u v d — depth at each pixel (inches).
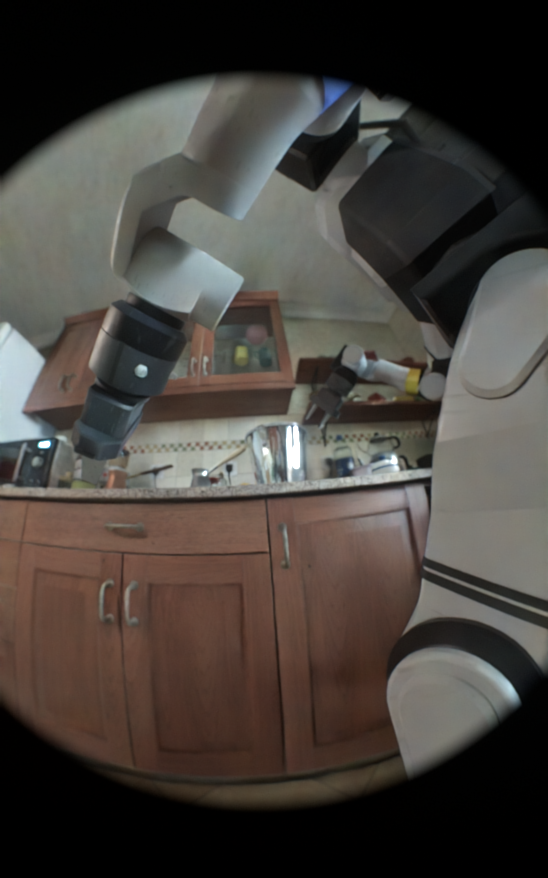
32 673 13.46
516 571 4.34
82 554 19.75
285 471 26.07
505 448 4.86
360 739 12.54
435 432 52.39
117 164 27.69
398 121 5.51
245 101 2.43
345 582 19.63
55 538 20.15
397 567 20.06
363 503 22.91
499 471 5.09
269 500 22.98
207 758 11.77
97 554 19.90
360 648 16.82
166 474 46.70
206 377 41.79
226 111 2.63
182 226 43.31
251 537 21.41
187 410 48.56
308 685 15.40
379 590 19.17
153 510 22.18
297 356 61.85
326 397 28.08
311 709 14.34
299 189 37.20
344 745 12.36
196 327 48.06
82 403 39.31
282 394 45.63
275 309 51.27
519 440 4.51
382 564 20.25
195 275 6.57
